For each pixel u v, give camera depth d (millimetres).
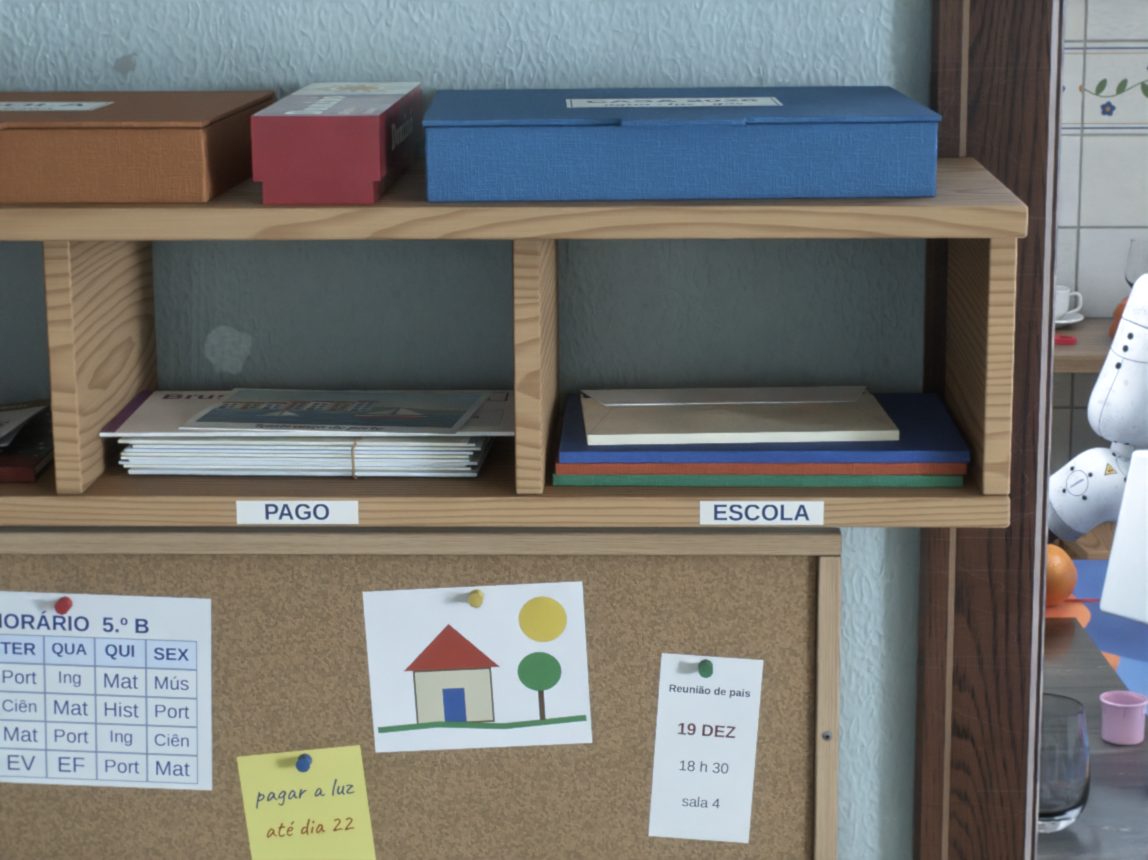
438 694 1472
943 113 1380
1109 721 2555
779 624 1455
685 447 1273
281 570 1460
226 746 1485
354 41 1402
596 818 1486
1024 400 1419
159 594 1466
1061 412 4093
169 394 1391
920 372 1431
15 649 1476
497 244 1424
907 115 1198
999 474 1242
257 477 1296
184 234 1197
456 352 1439
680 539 1441
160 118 1215
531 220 1189
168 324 1442
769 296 1424
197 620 1468
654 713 1470
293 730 1481
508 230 1190
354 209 1191
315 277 1432
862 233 1184
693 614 1456
